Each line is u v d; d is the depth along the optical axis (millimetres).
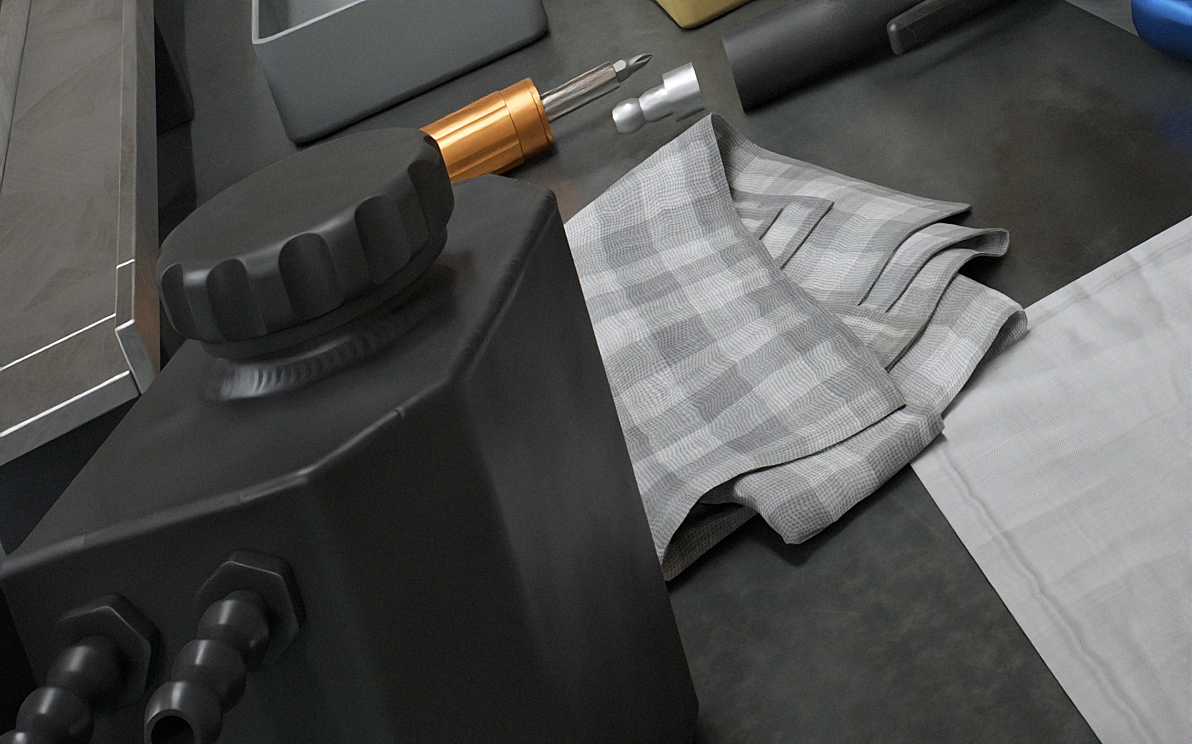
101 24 962
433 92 932
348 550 384
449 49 931
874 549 541
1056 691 475
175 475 395
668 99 797
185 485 390
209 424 411
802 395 592
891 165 729
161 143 983
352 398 401
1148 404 557
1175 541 505
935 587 520
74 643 383
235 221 425
